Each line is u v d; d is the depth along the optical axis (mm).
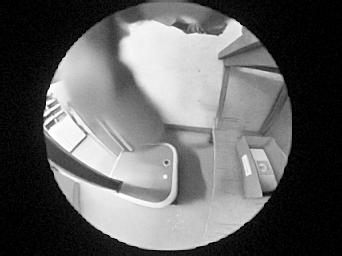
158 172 447
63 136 932
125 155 595
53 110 782
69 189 369
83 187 531
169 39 433
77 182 539
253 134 511
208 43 368
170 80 696
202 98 698
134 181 412
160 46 494
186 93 729
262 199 165
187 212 371
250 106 517
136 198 326
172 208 413
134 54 598
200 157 718
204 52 426
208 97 666
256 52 86
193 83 636
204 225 270
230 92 542
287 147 218
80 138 1334
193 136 959
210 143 817
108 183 312
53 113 790
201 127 932
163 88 782
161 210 409
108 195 502
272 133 396
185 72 595
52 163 94
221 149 514
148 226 312
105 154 963
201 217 321
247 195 211
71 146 1103
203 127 926
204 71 529
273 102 363
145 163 513
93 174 246
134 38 475
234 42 133
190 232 253
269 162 279
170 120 1063
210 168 603
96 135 539
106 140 615
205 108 754
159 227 305
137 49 554
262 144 361
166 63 591
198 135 953
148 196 333
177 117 982
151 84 796
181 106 853
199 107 775
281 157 193
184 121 982
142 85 842
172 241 217
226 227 151
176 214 372
